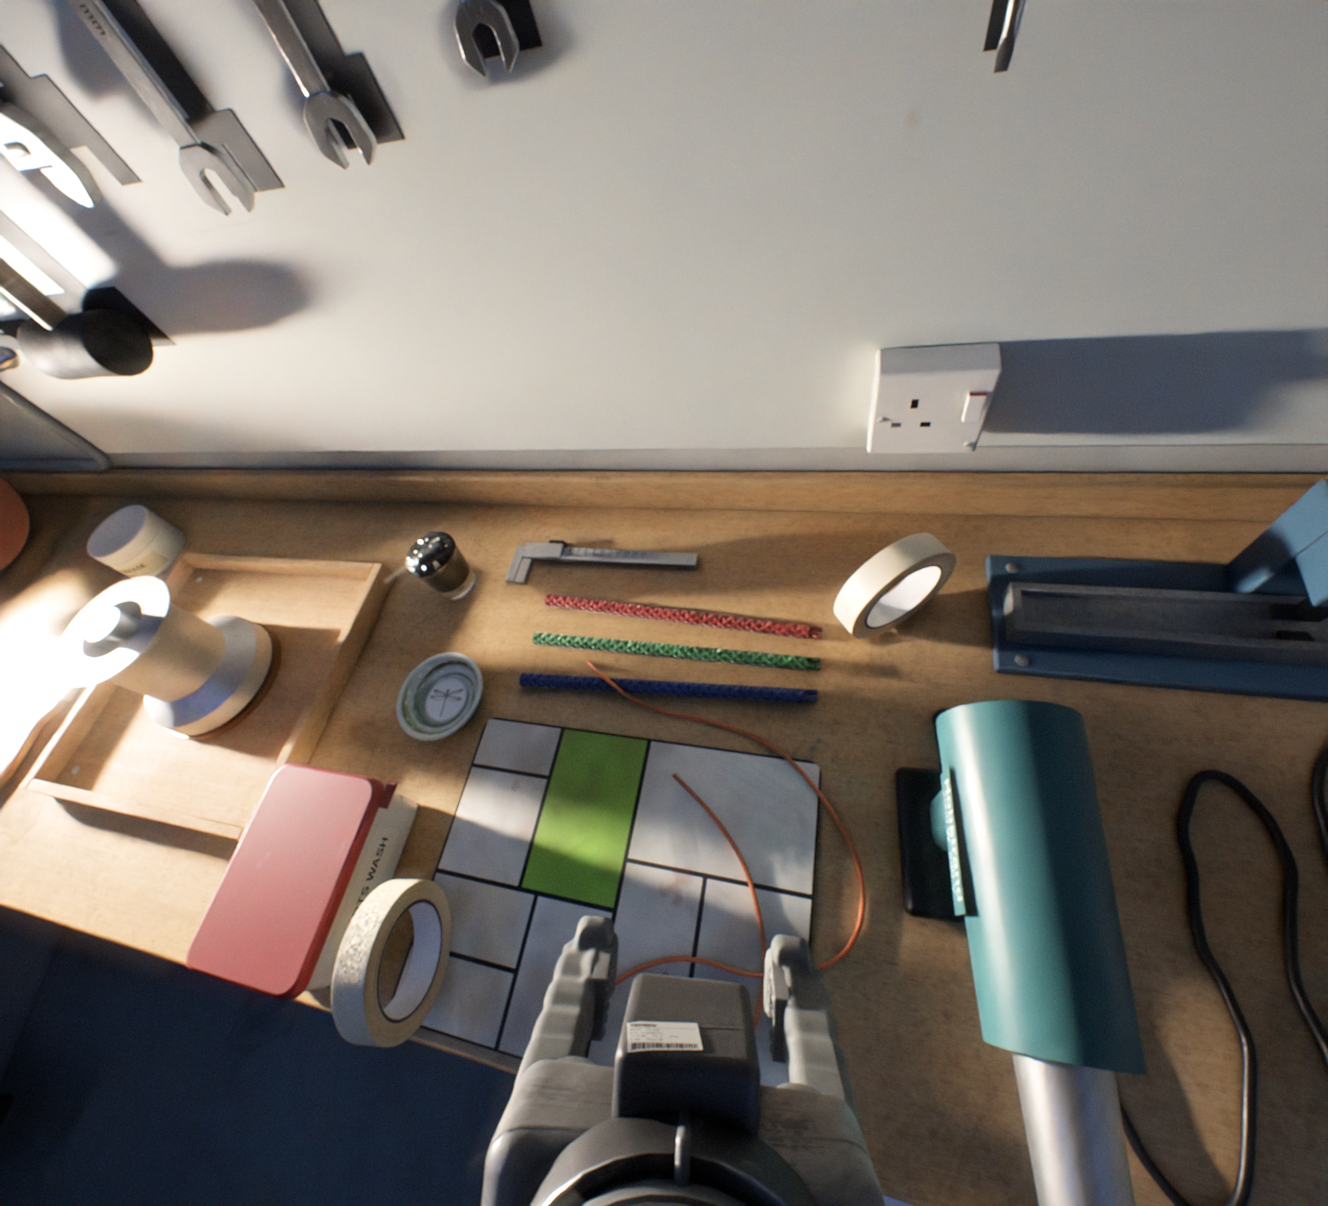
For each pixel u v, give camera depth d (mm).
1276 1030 376
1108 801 458
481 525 752
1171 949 407
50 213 501
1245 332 397
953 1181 374
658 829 516
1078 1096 238
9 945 1476
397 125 387
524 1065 173
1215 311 389
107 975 1496
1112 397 458
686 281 443
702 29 315
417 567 634
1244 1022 377
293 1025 1342
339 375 607
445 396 604
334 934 479
